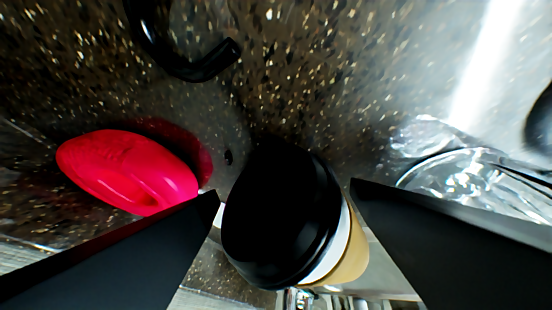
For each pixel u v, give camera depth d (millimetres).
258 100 71
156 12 53
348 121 73
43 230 94
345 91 64
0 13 58
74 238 104
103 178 95
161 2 51
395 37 51
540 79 55
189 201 52
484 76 56
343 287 351
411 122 70
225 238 55
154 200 112
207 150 96
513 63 52
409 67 56
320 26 51
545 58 51
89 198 115
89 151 73
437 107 64
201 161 103
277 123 78
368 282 340
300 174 53
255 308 265
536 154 74
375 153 84
